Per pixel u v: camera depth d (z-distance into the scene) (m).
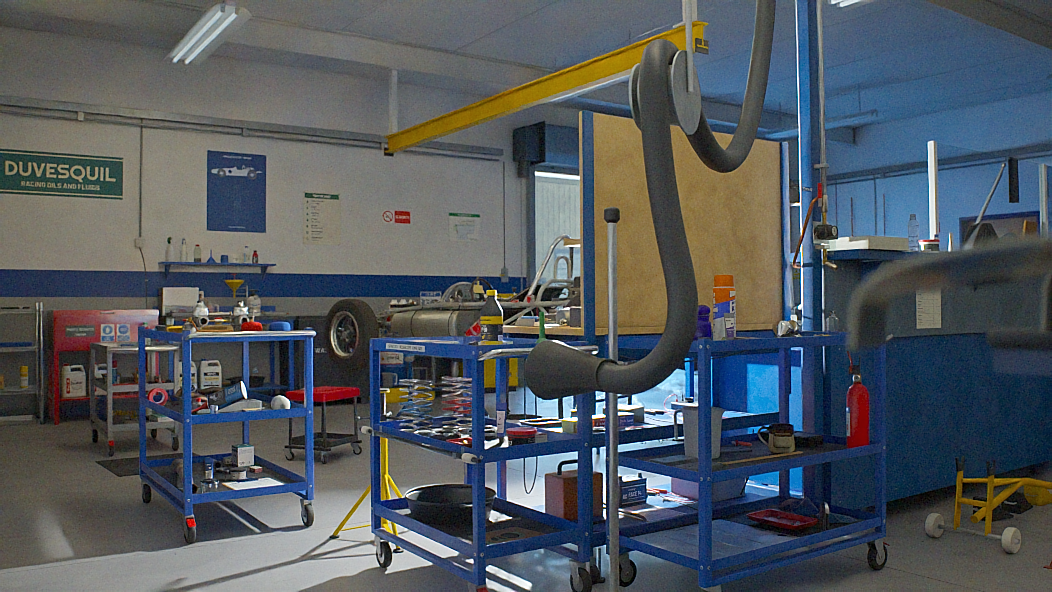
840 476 3.604
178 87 8.367
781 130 10.627
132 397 8.082
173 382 5.910
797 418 3.779
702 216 3.376
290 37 7.678
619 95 9.855
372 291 9.505
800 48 3.619
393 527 3.509
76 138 7.840
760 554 2.755
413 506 3.135
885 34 8.031
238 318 4.106
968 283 0.690
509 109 6.516
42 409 7.248
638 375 2.123
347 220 9.353
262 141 8.836
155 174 8.236
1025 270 0.773
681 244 2.184
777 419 3.607
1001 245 0.473
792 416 3.801
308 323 8.471
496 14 7.490
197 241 8.452
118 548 3.482
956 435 4.134
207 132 8.522
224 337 3.657
